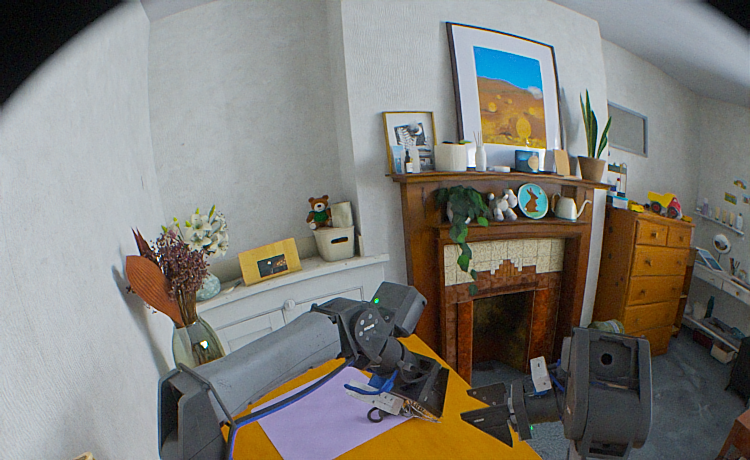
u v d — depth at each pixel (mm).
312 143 1288
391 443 936
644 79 1312
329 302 455
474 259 1771
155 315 994
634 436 356
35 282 313
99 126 408
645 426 348
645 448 1899
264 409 372
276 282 1441
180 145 1019
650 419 345
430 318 1829
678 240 1908
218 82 867
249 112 1055
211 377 336
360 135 1175
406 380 533
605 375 400
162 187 1117
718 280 2254
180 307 900
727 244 2146
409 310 516
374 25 773
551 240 1850
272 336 401
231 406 362
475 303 2191
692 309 2737
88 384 500
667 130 1682
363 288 1648
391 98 1087
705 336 2703
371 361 515
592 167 1456
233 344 1561
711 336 2706
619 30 818
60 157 285
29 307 304
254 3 554
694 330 2795
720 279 2230
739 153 1488
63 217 369
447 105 1176
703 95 1324
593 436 371
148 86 693
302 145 1278
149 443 757
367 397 571
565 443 1965
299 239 1581
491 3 733
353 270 1572
